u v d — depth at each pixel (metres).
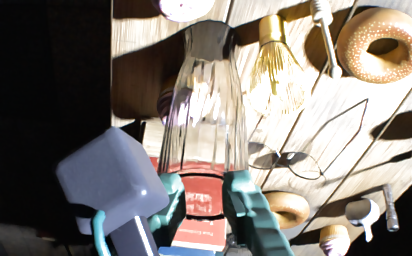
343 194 0.725
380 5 0.394
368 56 0.437
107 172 0.118
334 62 0.359
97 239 0.110
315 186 0.710
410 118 0.541
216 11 0.430
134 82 0.532
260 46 0.420
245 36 0.457
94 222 0.111
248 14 0.430
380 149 0.608
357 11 0.407
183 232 0.537
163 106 0.504
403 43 0.398
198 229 0.541
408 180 0.670
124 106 0.573
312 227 0.839
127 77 0.525
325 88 0.514
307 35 0.446
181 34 0.461
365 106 0.522
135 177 0.116
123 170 0.117
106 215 0.117
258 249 0.212
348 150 0.618
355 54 0.420
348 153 0.624
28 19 1.324
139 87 0.540
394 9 0.383
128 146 0.120
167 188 0.258
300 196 0.723
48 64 1.509
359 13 0.398
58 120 1.795
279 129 0.592
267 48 0.398
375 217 0.711
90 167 0.119
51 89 1.628
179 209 0.267
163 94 0.504
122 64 0.506
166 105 0.502
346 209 0.727
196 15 0.381
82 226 0.118
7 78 1.579
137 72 0.517
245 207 0.241
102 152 0.119
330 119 0.563
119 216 0.120
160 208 0.133
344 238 0.804
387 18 0.377
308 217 0.805
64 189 0.121
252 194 0.254
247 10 0.425
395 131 0.568
